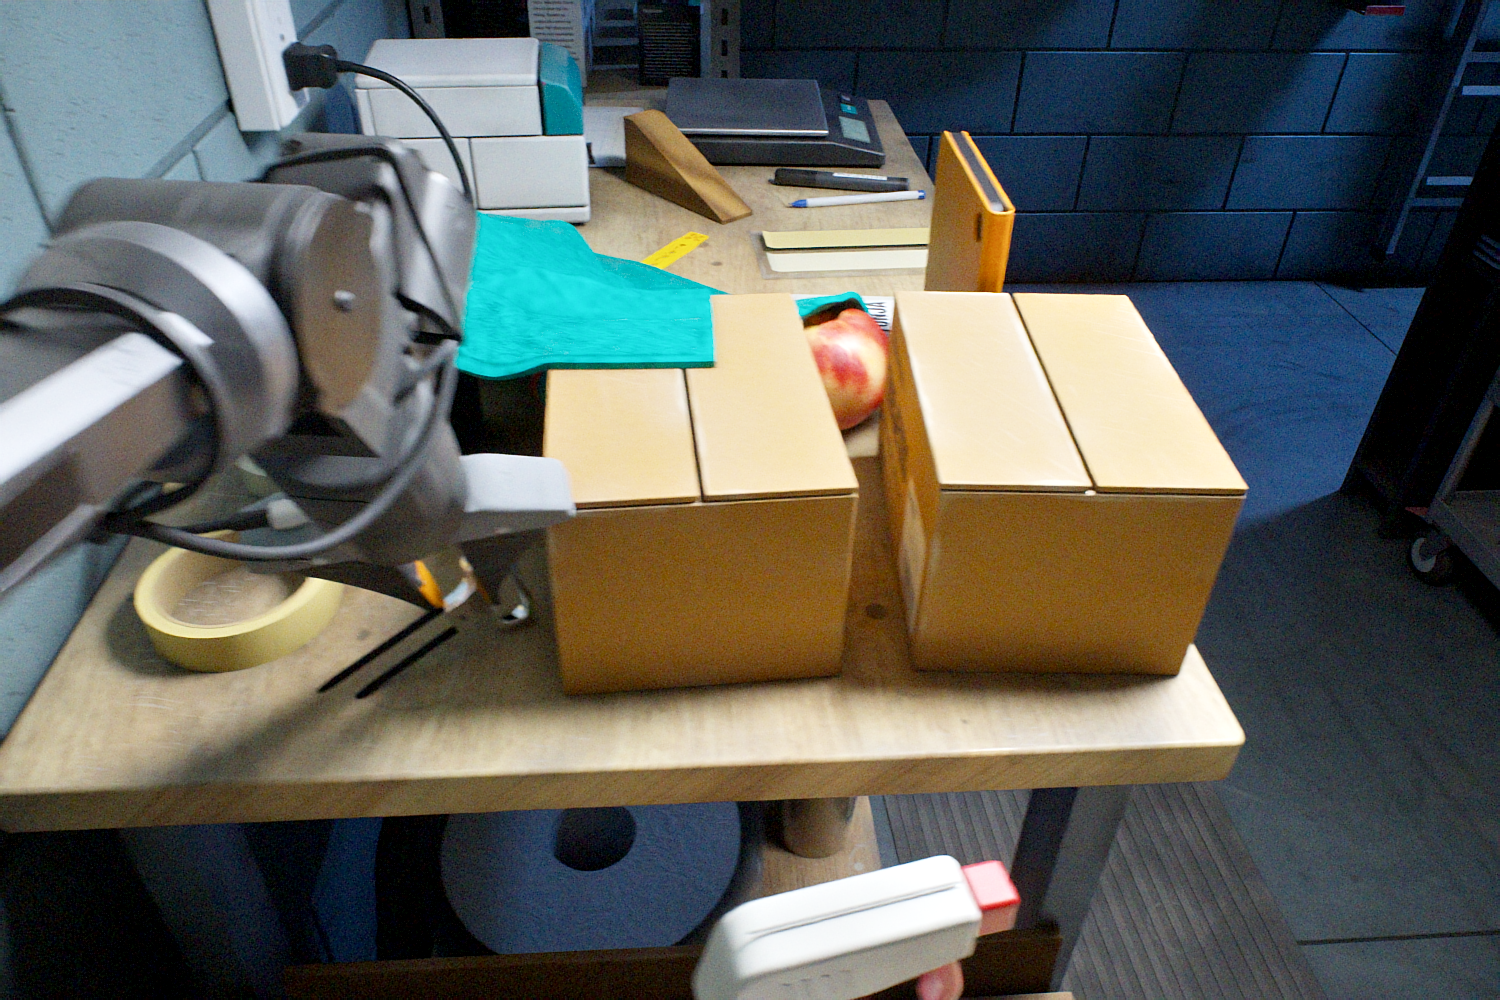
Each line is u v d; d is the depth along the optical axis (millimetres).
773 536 495
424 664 556
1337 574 1959
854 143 1150
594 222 1026
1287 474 2213
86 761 501
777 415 531
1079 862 619
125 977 624
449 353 333
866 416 720
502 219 850
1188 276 2941
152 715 524
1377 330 2740
